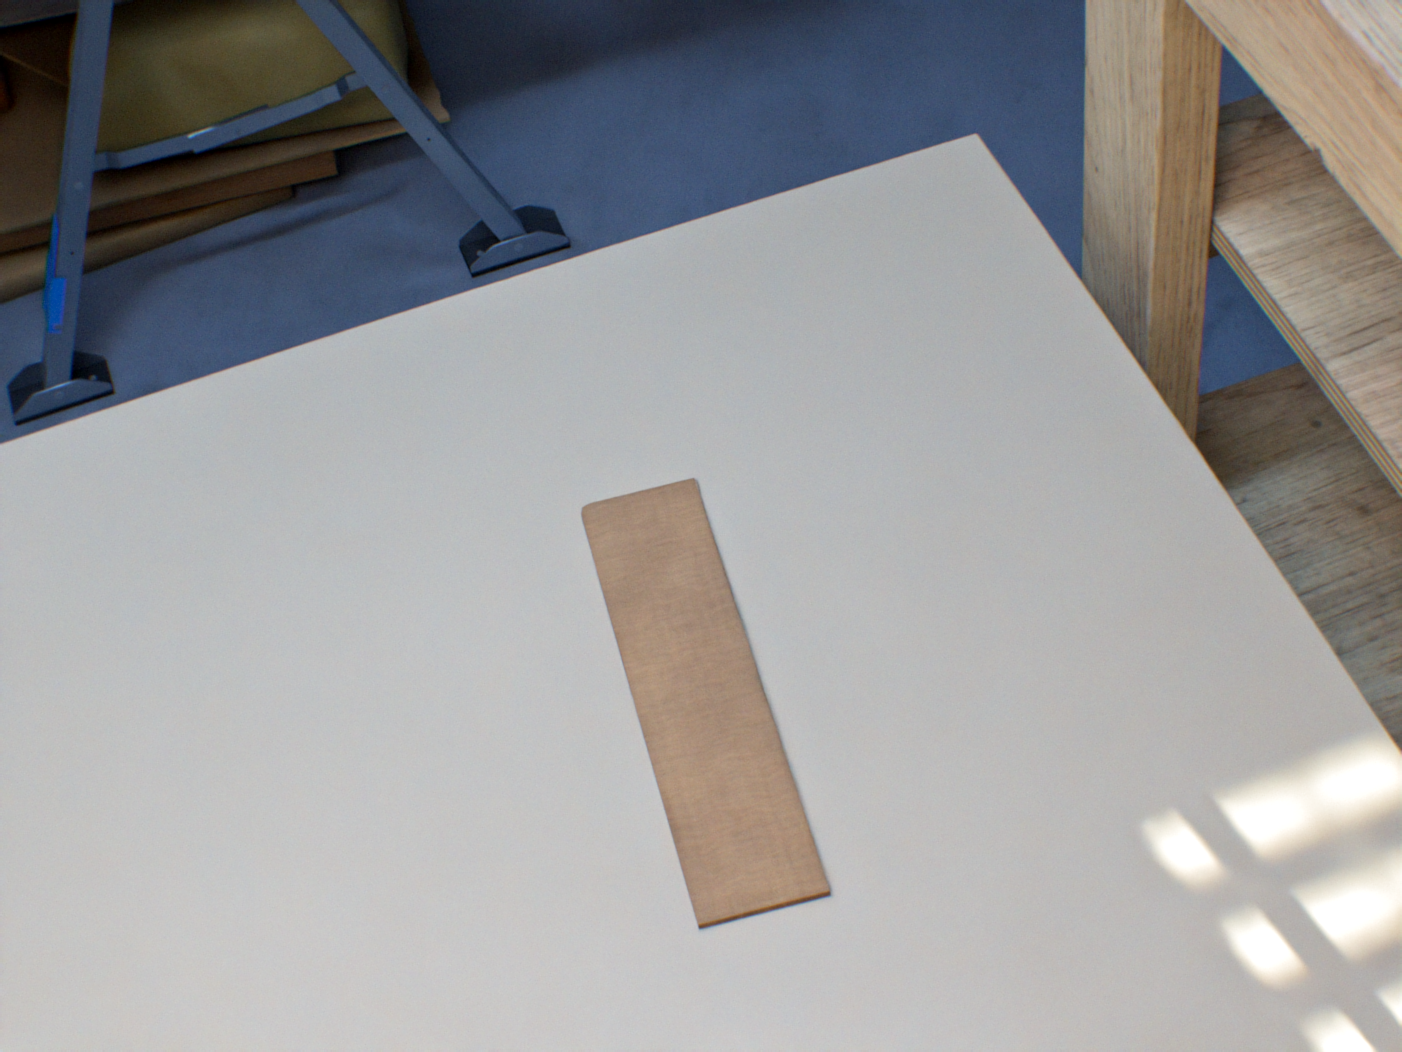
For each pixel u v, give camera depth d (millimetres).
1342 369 1247
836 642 1146
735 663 1138
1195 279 1361
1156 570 1156
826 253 1321
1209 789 1071
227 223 2700
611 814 1093
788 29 2833
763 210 1349
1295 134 1371
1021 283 1293
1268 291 1291
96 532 1237
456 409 1270
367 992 1043
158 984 1054
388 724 1138
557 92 2795
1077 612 1144
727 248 1331
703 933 1048
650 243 1340
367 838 1097
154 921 1076
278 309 2598
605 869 1074
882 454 1221
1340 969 1004
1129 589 1150
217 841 1103
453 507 1225
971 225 1326
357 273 2623
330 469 1250
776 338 1282
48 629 1196
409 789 1113
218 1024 1038
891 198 1346
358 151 2760
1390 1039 979
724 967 1036
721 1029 1016
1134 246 1355
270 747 1136
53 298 2438
